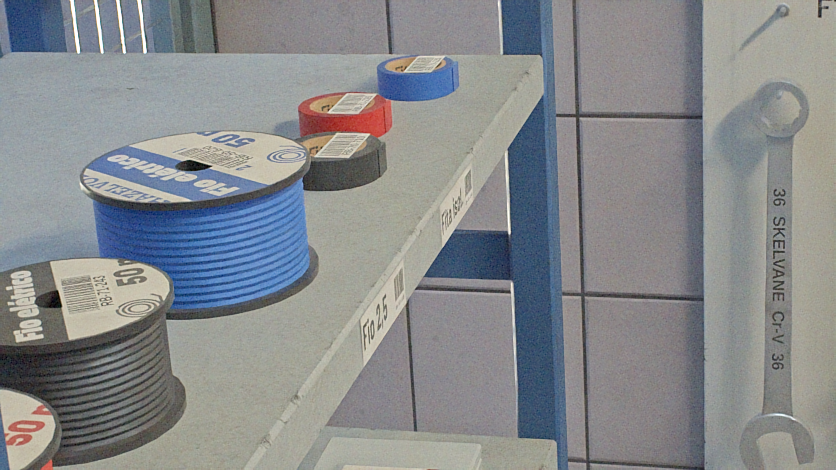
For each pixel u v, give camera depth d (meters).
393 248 0.988
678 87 1.842
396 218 1.034
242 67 1.377
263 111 1.259
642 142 1.872
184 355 0.868
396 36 1.898
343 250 0.990
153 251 0.906
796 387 1.904
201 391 0.828
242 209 0.904
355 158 1.084
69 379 0.758
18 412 0.685
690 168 1.869
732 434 1.942
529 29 1.356
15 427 0.673
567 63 1.862
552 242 1.415
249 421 0.795
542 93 1.363
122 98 1.314
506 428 2.029
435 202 1.058
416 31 1.891
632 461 2.004
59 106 1.304
